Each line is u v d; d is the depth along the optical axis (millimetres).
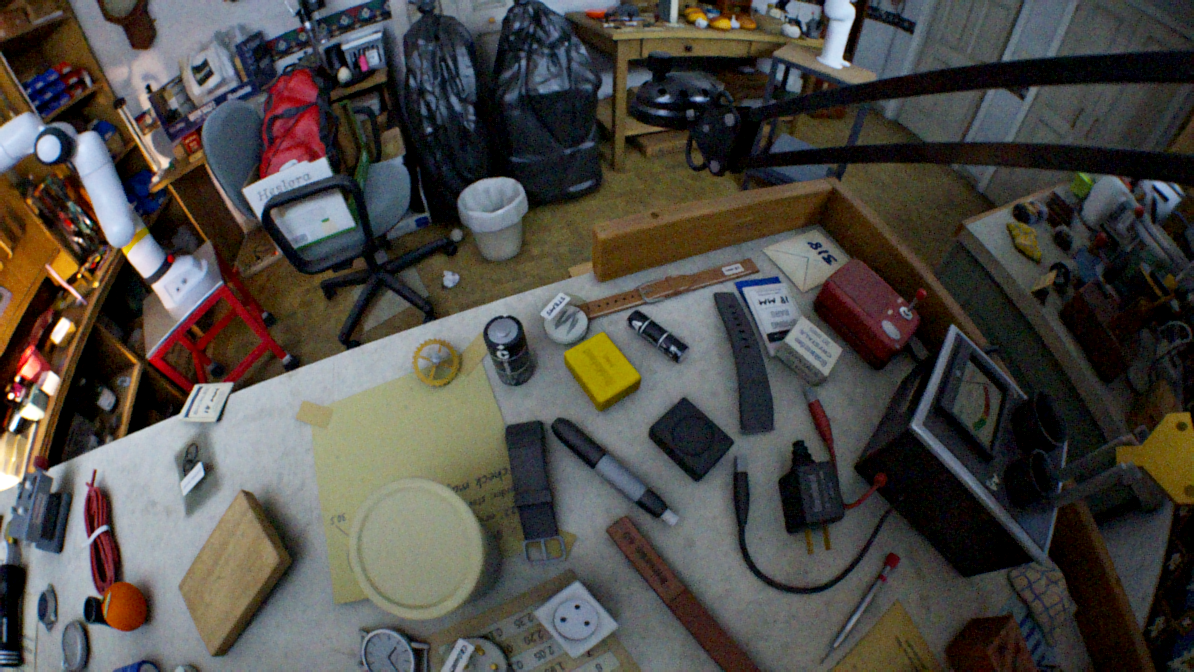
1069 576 137
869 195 2020
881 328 265
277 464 236
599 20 1547
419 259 1535
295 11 1171
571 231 1743
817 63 1326
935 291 270
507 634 184
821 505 197
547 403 274
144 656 115
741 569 205
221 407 254
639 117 294
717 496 234
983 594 163
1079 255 424
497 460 249
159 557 169
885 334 261
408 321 1462
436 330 310
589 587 203
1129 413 250
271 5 1082
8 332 387
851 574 194
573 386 281
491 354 253
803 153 196
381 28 1432
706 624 179
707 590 199
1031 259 442
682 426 248
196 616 142
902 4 2112
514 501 221
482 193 1571
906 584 183
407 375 285
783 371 286
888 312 274
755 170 1843
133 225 619
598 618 173
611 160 2016
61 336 541
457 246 1701
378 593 141
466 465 246
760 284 336
